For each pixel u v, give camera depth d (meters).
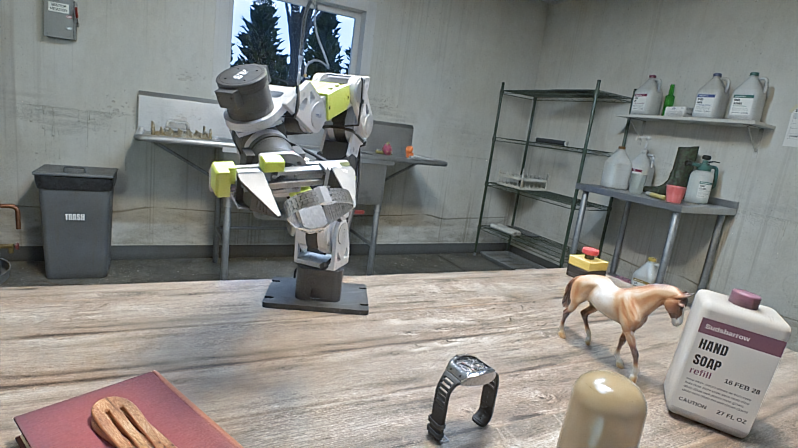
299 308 0.761
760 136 2.671
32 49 2.604
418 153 3.940
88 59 2.739
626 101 3.362
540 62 4.277
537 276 1.135
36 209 2.798
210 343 0.620
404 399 0.551
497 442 0.494
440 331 0.753
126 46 2.812
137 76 2.877
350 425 0.491
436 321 0.790
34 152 2.726
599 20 3.700
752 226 2.706
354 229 3.836
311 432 0.472
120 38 2.787
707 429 0.564
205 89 3.074
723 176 2.857
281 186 0.499
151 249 3.153
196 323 0.670
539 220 4.256
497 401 0.572
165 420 0.426
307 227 0.459
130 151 2.959
